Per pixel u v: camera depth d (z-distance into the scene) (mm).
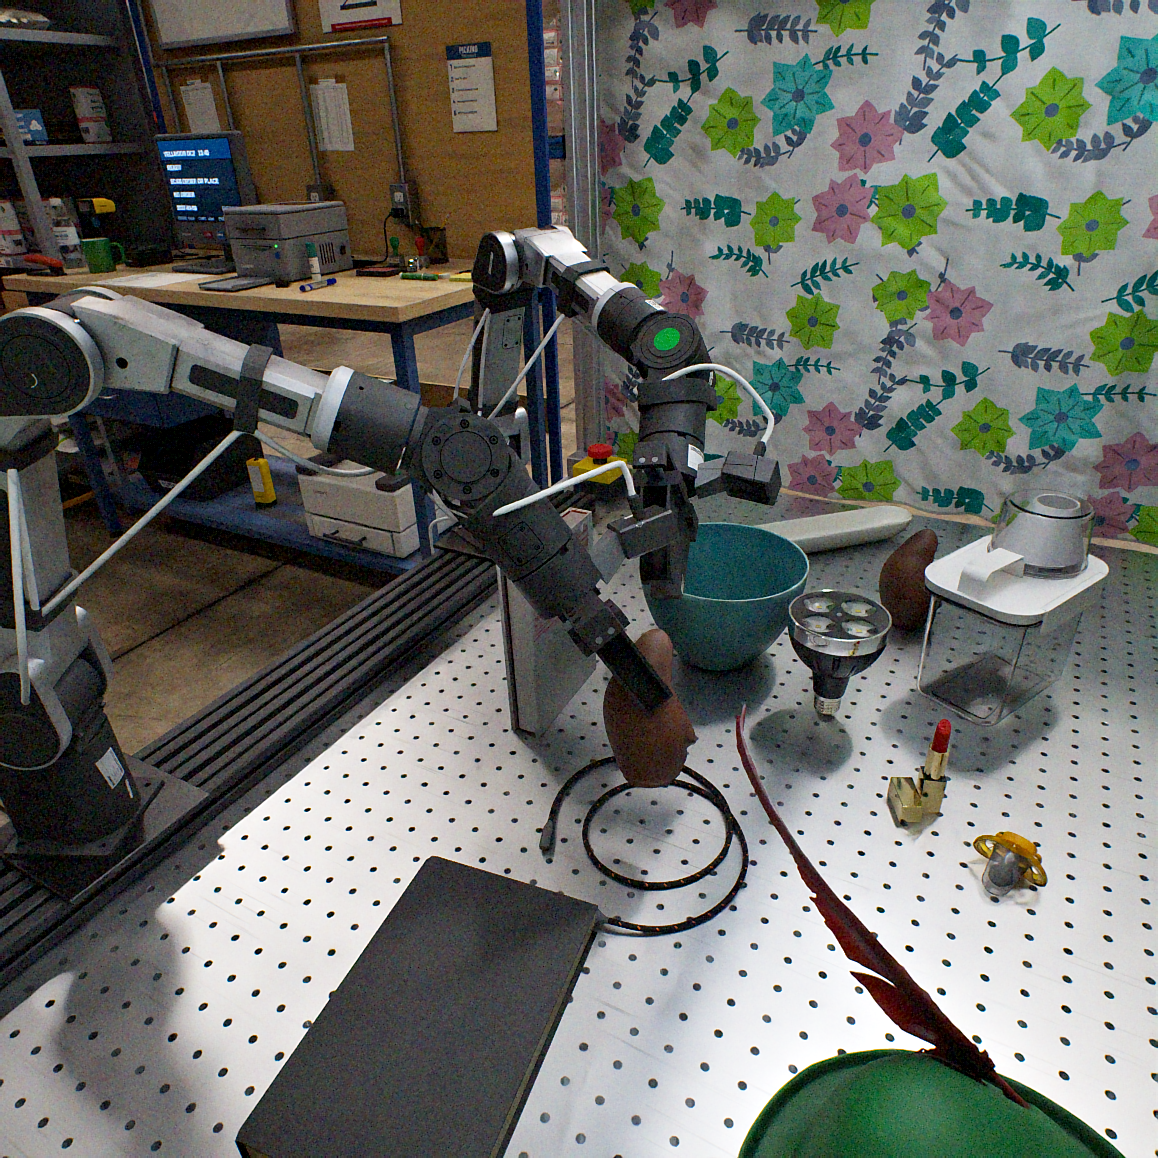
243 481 3004
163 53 2763
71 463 3067
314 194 2650
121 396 2599
